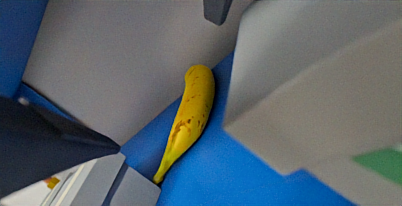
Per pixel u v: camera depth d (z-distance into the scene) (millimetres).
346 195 78
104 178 228
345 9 64
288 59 69
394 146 67
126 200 232
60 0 397
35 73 518
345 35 58
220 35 336
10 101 71
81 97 507
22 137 59
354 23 58
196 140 256
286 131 69
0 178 62
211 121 254
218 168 195
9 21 325
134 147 438
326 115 63
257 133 73
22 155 63
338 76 58
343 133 64
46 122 77
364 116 61
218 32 334
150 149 359
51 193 391
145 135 427
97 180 225
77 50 441
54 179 696
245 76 84
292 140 70
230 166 184
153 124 429
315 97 62
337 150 67
